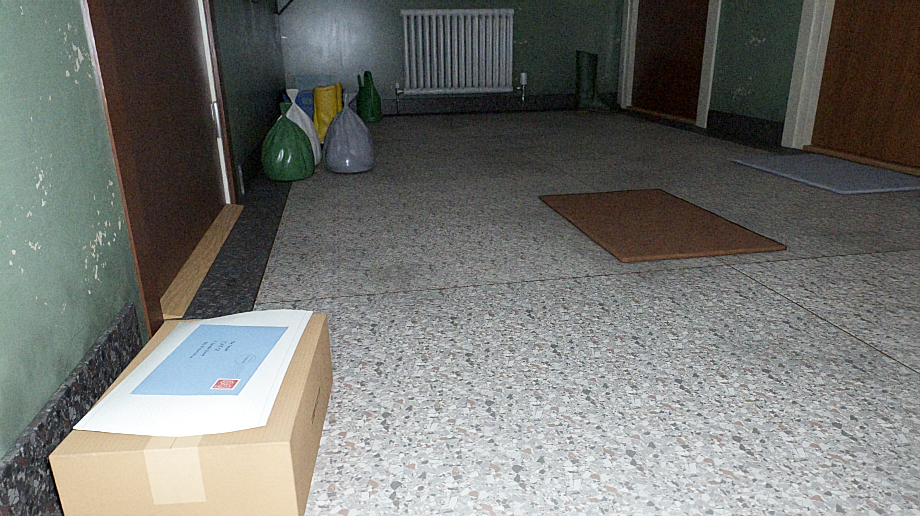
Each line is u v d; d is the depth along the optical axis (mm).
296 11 3904
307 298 1199
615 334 1036
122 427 597
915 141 2191
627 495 671
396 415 820
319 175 2306
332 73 4061
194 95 1559
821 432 773
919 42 2148
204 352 717
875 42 2324
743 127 3051
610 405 836
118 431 593
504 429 788
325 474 710
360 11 3973
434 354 979
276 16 3724
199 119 1595
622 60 4284
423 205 1866
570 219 1659
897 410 816
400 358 968
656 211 1721
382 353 984
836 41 2505
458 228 1633
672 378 900
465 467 719
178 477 589
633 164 2428
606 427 789
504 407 835
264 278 1304
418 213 1780
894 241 1483
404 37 3925
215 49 1748
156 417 609
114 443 589
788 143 2745
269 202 1926
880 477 693
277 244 1523
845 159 2459
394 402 850
